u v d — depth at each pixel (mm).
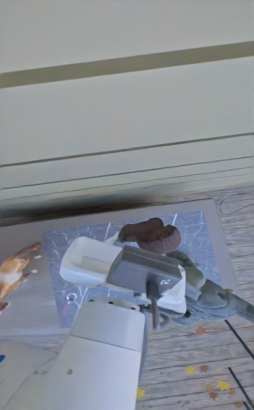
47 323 499
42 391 109
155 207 517
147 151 213
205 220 511
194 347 1063
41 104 105
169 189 699
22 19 61
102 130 146
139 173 331
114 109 119
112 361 115
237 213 1108
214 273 502
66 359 118
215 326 1069
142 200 1115
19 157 180
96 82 93
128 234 286
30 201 518
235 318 1071
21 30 64
